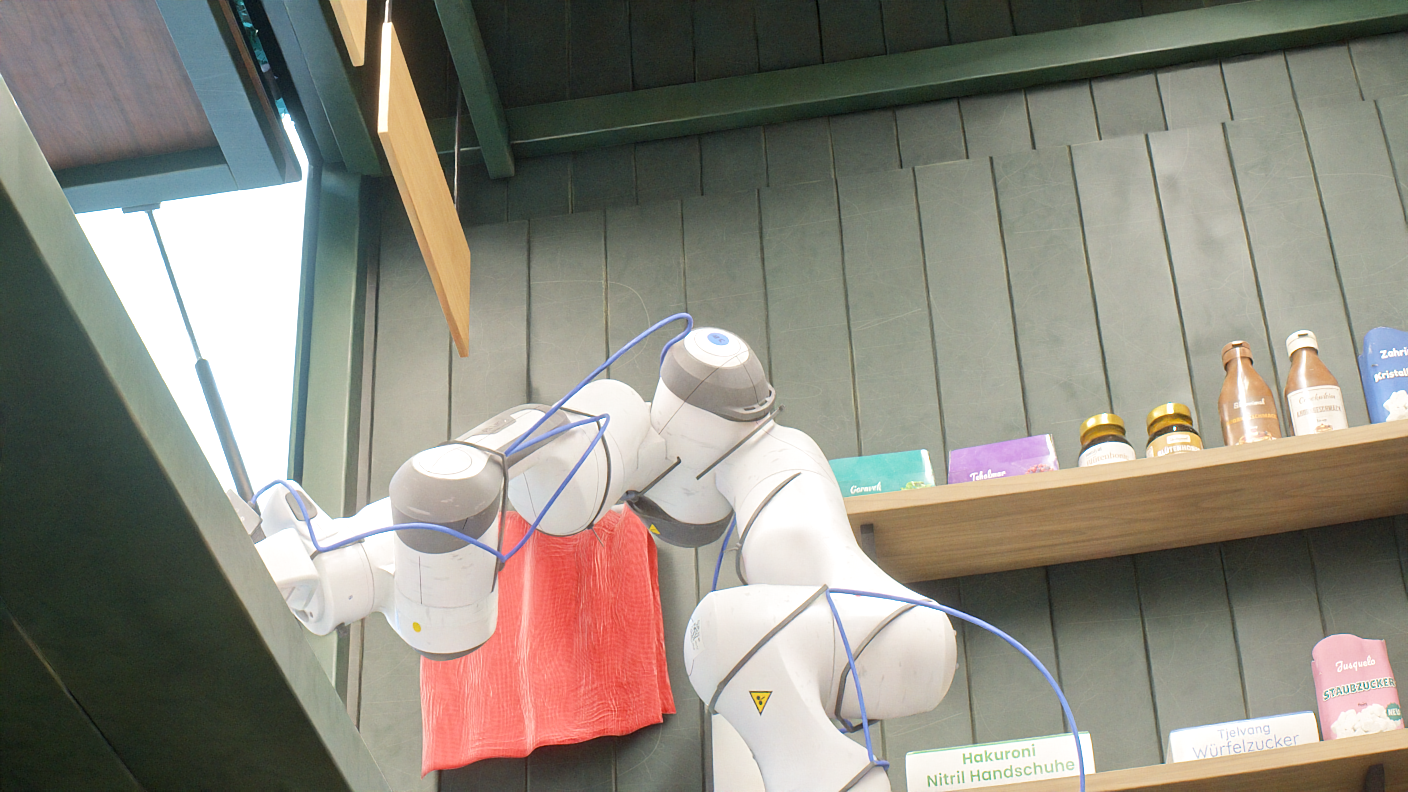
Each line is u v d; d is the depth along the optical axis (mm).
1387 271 2767
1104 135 3030
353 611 2027
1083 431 2653
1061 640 2603
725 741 2526
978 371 2854
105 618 1149
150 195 3251
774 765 1914
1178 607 2585
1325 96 2966
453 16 3018
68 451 1031
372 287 3210
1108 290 2872
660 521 2279
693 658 1982
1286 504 2552
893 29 3238
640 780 2646
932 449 2806
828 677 1951
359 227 3214
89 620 1152
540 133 3249
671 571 2804
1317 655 2389
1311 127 2929
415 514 1956
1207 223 2888
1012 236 2961
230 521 1128
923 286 2954
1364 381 2589
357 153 3237
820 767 1883
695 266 3070
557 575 2739
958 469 2654
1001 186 3013
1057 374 2819
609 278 3096
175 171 3212
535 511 2167
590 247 3136
